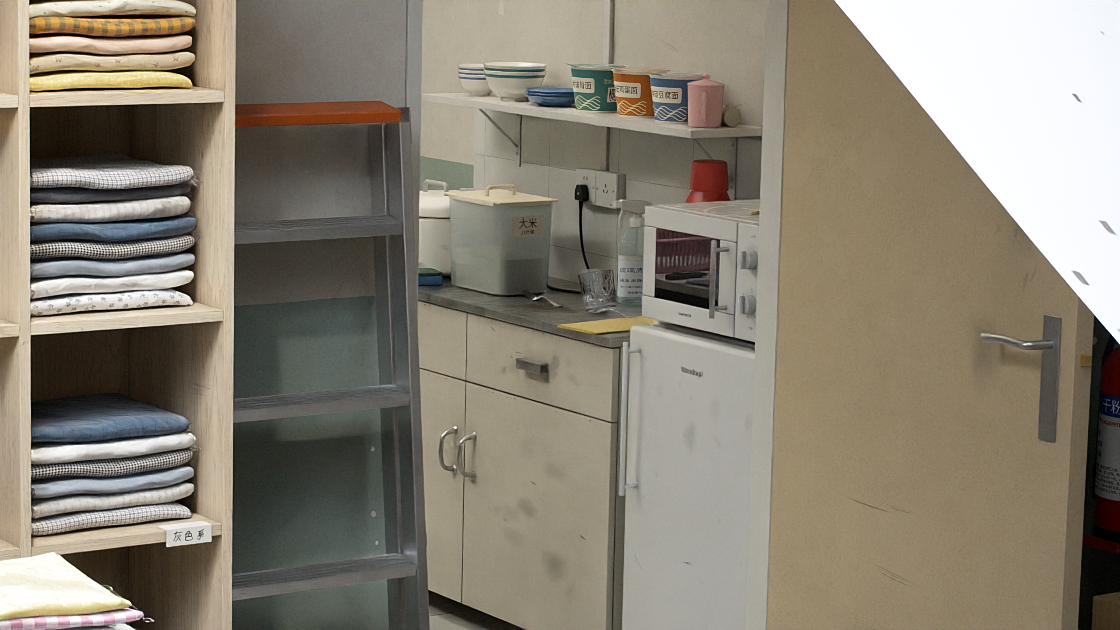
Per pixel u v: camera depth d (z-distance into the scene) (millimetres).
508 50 7313
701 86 6379
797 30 5483
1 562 3017
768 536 5723
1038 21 2217
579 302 6766
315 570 4878
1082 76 2241
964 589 5132
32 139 4630
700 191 6430
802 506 5556
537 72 7035
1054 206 2515
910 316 5225
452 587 6866
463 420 6776
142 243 4456
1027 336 4942
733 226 5911
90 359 4743
